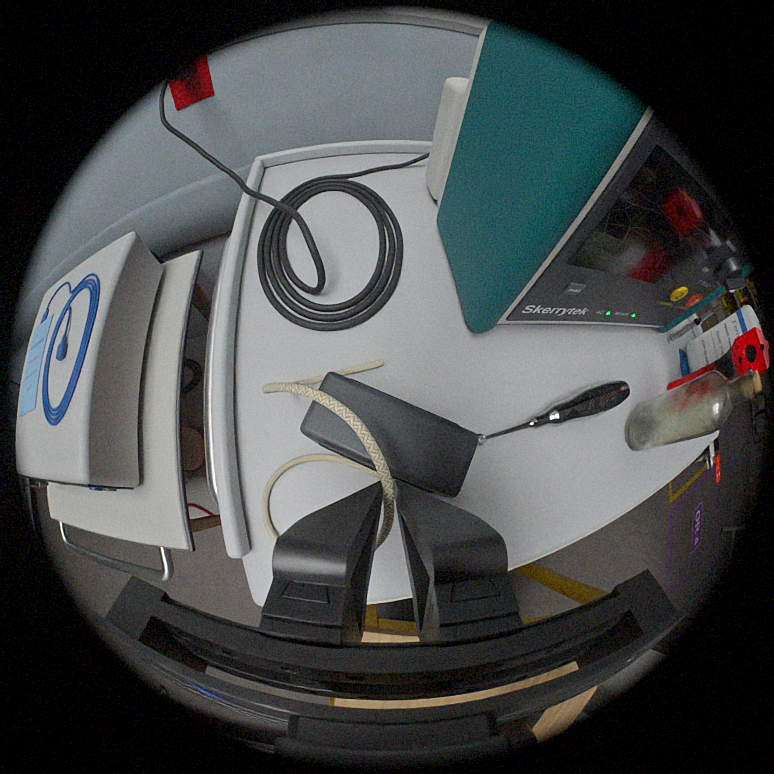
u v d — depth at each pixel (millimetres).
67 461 181
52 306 236
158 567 908
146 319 356
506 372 246
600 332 272
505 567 60
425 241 282
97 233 317
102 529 270
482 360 248
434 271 271
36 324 223
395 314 254
